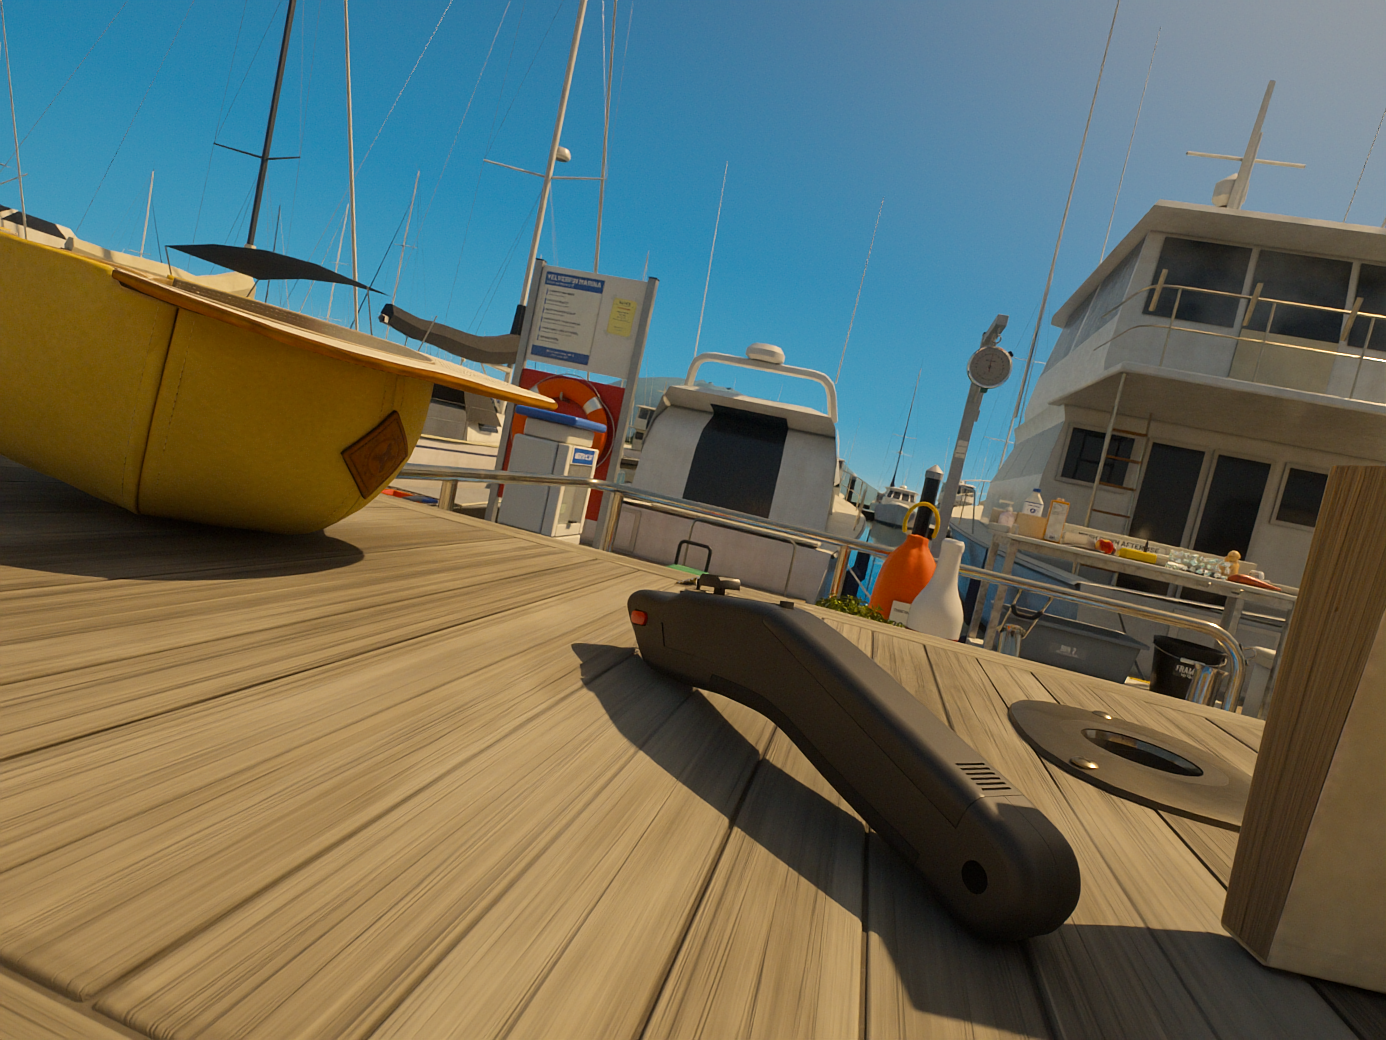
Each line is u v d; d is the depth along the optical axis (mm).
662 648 263
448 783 161
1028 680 416
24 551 255
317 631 239
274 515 328
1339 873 153
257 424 297
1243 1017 139
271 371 293
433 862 132
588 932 122
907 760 164
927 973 132
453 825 146
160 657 193
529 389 4502
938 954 139
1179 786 263
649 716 229
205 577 270
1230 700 1518
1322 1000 151
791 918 139
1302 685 162
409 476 1113
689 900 137
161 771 142
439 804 152
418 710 195
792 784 201
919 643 459
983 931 143
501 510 2442
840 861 165
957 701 331
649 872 144
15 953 94
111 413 282
